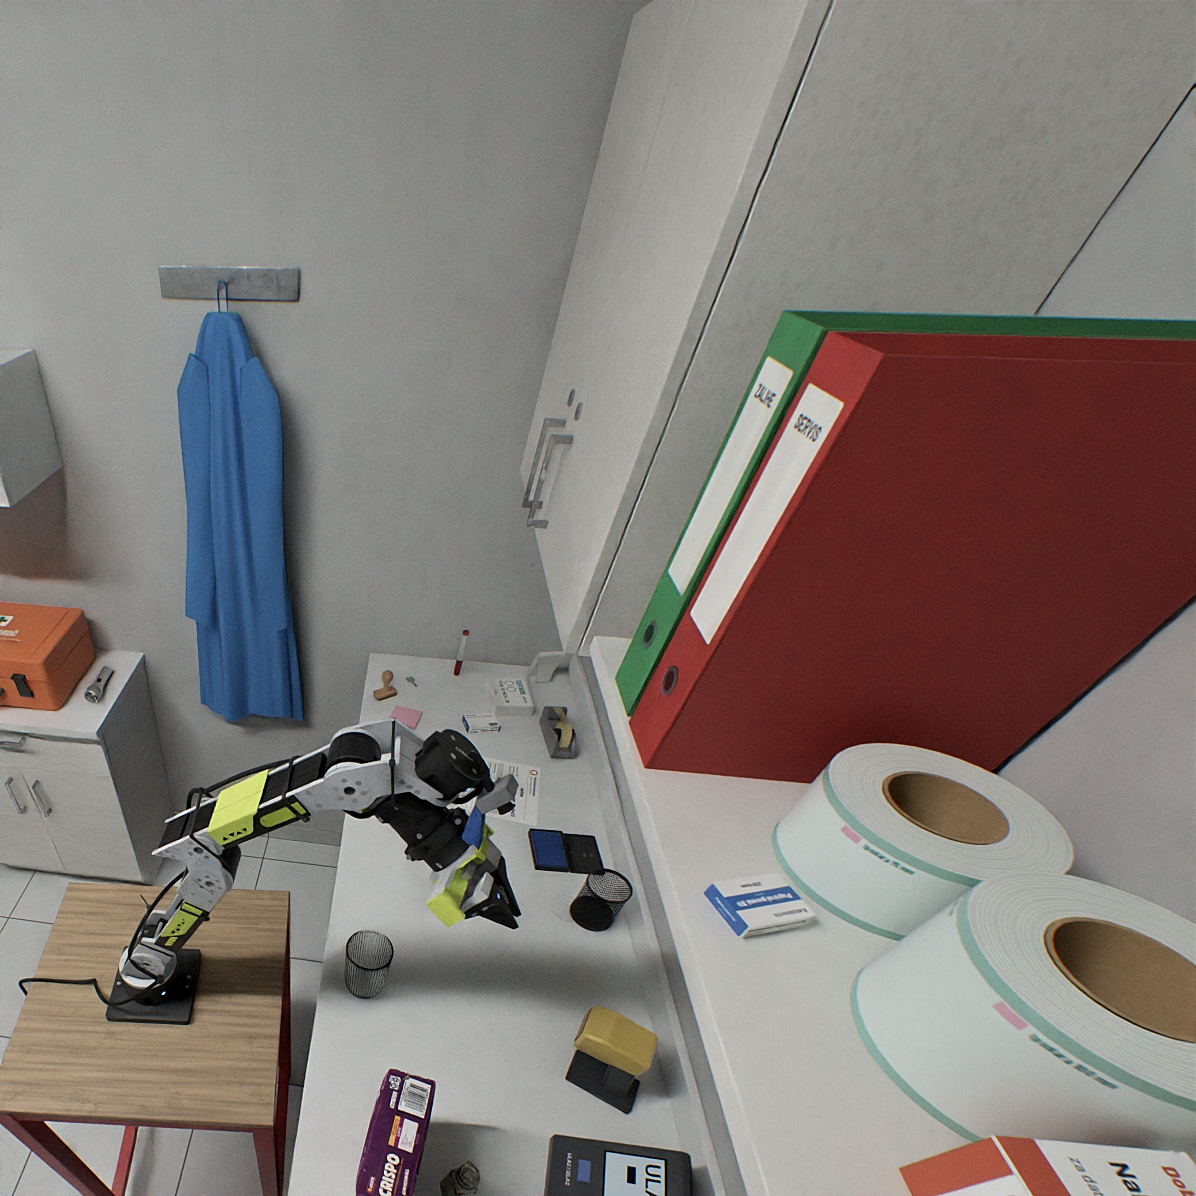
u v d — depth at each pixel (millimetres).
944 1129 375
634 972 1126
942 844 429
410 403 1382
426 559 1631
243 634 1800
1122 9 443
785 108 500
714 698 529
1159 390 348
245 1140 1782
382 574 1680
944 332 401
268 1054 992
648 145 782
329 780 597
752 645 490
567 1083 992
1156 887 427
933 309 568
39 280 1326
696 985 448
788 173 523
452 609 1721
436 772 581
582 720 1601
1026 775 521
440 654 1830
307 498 1566
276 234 1212
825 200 531
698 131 631
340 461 1492
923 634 465
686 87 678
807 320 429
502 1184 895
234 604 1716
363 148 1110
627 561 773
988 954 341
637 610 816
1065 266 536
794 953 457
